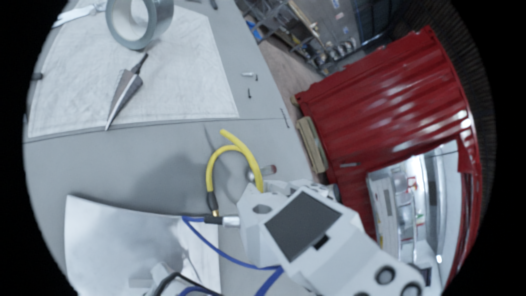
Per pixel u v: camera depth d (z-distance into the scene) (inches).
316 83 88.21
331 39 181.64
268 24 67.85
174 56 9.07
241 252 7.90
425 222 97.66
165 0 5.04
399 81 57.46
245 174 10.47
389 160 66.49
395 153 63.66
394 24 144.77
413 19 106.70
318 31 159.54
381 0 102.70
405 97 57.21
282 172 13.59
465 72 61.06
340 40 187.30
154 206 5.70
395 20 134.29
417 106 52.65
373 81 66.58
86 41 4.10
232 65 13.76
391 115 63.08
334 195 79.13
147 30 5.64
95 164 4.21
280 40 147.44
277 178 12.80
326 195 3.90
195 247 5.75
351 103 77.73
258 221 2.83
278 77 99.57
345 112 79.91
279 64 111.62
